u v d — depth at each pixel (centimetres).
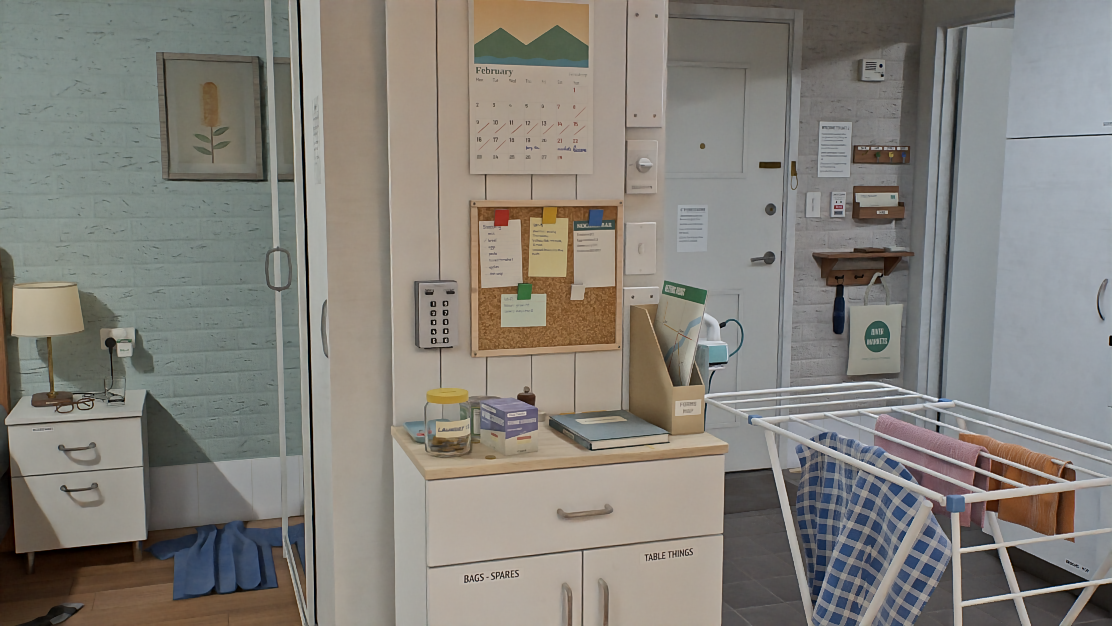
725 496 459.5
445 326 218.1
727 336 485.8
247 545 391.2
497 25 217.9
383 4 218.2
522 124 222.2
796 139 481.9
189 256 406.7
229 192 408.3
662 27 229.9
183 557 382.9
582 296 230.7
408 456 205.6
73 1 383.4
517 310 226.8
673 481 207.7
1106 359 332.4
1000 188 502.8
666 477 207.1
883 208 496.1
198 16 396.9
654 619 210.3
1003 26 510.8
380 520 232.2
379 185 222.7
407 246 218.4
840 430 510.5
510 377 229.2
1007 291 370.9
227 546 395.8
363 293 224.5
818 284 497.1
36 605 345.4
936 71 489.4
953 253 500.5
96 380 402.2
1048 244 352.6
